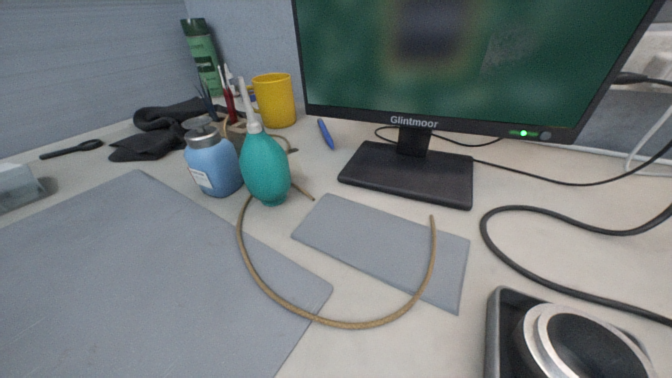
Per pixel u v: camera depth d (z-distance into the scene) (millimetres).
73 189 361
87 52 538
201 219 287
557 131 235
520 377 146
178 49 681
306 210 291
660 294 189
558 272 208
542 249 227
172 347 178
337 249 237
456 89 250
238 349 174
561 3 186
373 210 281
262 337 179
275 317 190
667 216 207
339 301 199
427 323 182
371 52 264
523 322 147
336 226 264
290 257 238
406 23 235
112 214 305
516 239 238
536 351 134
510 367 153
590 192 284
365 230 256
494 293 177
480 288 201
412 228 253
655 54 262
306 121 517
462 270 211
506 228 249
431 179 305
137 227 283
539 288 198
